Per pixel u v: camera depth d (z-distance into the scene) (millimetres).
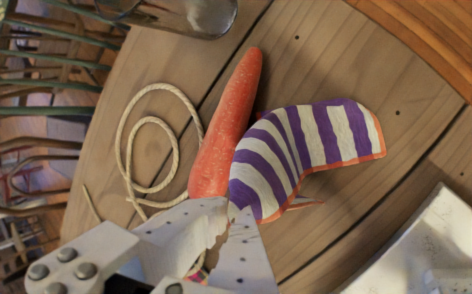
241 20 229
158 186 295
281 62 219
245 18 227
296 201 166
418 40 721
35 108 514
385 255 180
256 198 117
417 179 178
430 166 172
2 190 1799
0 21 339
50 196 2094
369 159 195
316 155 214
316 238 224
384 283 181
